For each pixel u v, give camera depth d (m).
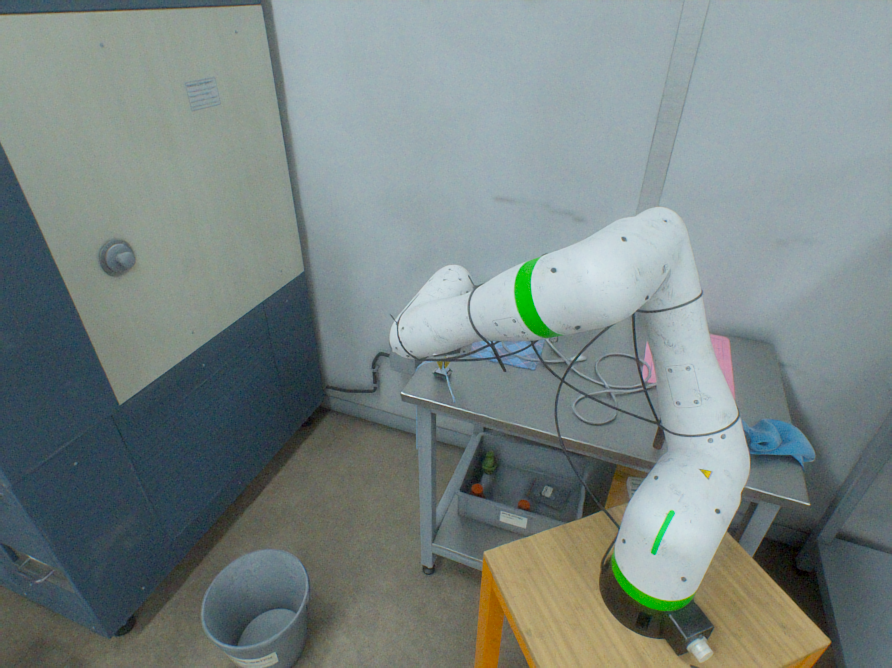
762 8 1.165
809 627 0.887
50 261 0.963
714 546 0.778
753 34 1.193
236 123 1.520
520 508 1.670
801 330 1.488
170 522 1.623
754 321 1.523
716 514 0.792
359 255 1.922
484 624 1.085
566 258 0.709
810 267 1.396
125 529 1.458
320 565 1.793
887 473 1.617
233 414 1.785
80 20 1.077
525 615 0.895
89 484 1.322
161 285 1.394
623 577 0.860
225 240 1.575
